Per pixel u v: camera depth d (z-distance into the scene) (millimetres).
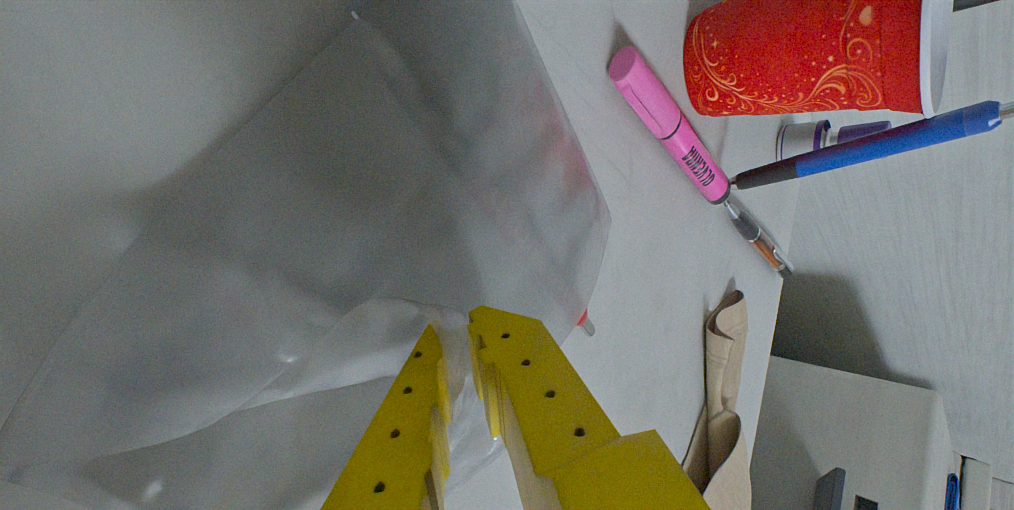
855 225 613
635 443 63
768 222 368
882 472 606
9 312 90
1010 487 2263
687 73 259
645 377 253
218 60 110
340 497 72
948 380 983
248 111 115
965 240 556
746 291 345
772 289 385
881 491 601
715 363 290
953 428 1294
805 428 682
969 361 858
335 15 128
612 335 229
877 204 557
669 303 266
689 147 240
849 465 632
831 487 414
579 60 199
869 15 187
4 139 88
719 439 299
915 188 509
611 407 232
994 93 380
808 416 684
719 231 306
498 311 110
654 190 247
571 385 87
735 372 317
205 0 108
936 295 693
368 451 79
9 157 89
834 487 403
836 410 662
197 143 108
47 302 93
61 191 94
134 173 101
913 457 590
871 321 864
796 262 771
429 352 100
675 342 274
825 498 459
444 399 103
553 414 81
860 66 196
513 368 93
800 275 808
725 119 302
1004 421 1080
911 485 583
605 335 225
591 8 203
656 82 211
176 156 106
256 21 115
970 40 350
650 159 243
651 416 260
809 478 659
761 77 228
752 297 355
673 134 230
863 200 560
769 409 724
